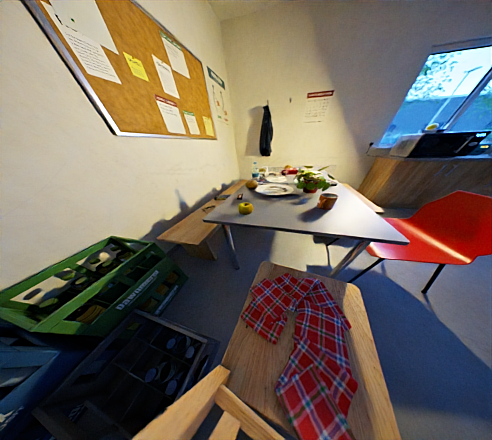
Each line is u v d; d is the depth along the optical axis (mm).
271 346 381
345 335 398
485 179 1417
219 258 1158
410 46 1234
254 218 596
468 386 524
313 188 803
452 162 1382
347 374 319
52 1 474
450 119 1525
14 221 476
